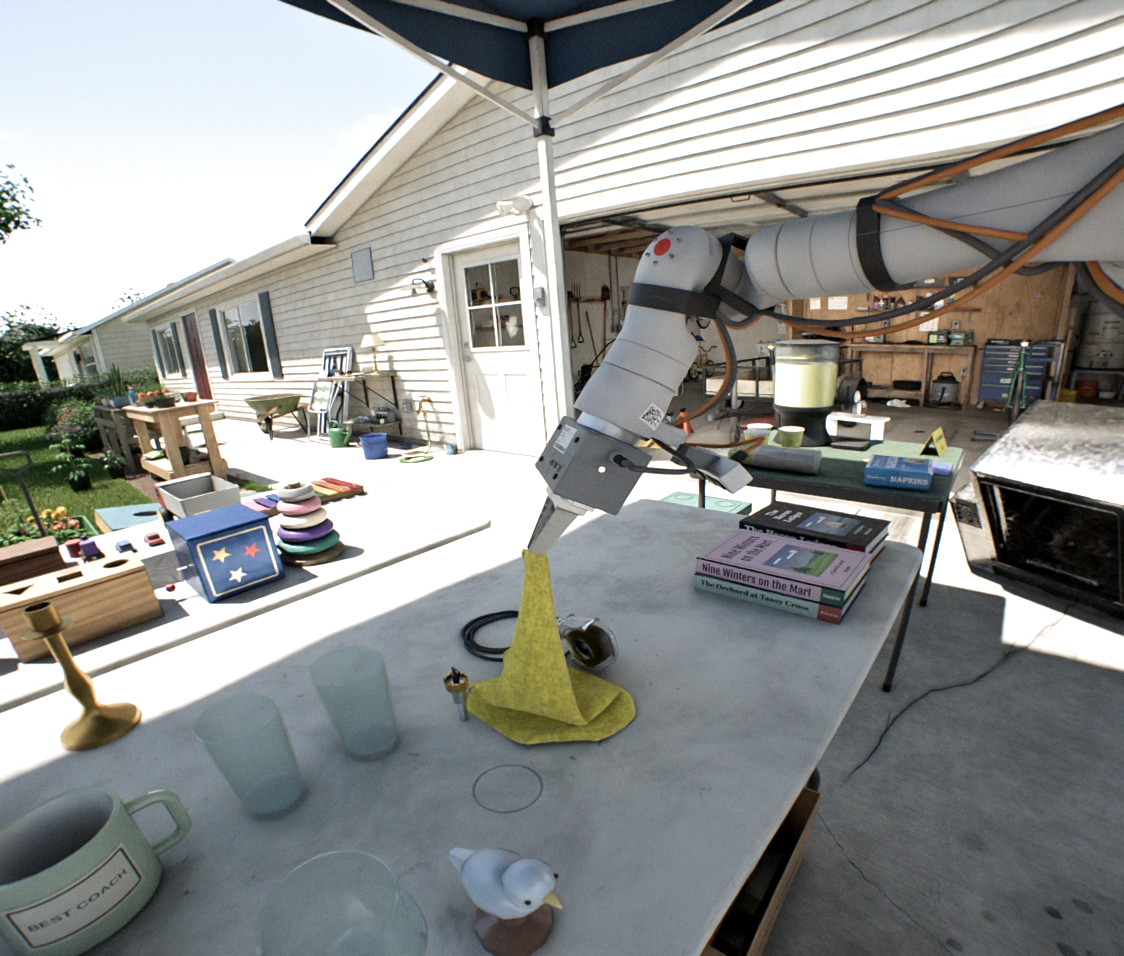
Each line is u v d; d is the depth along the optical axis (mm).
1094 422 1617
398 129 3948
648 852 395
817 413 1780
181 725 563
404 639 743
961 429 5045
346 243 5332
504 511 3353
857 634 677
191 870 386
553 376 4152
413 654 705
